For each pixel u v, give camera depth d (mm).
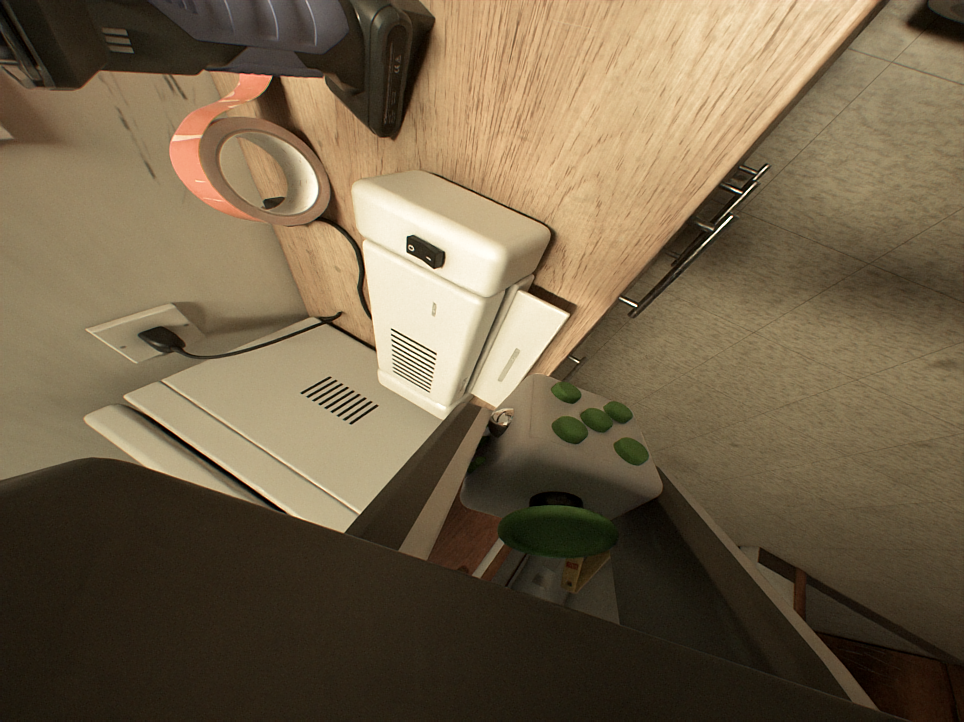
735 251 831
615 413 79
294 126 304
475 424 71
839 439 1078
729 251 837
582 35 166
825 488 1264
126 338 408
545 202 239
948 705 1616
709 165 179
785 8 132
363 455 450
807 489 1315
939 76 517
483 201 239
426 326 304
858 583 1611
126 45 128
